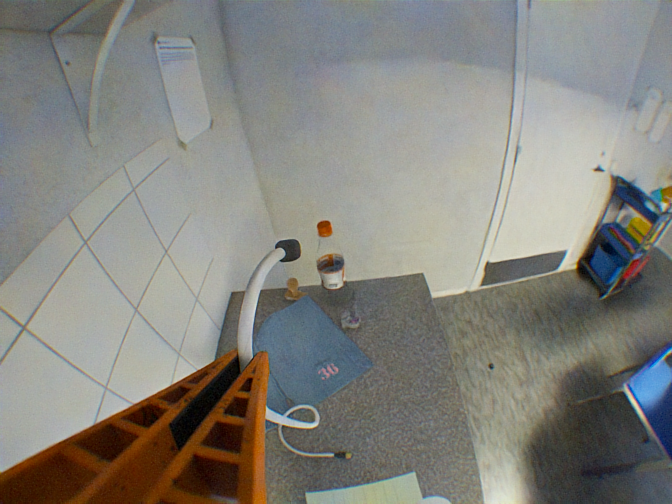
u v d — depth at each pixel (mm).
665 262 1415
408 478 338
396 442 401
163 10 323
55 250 185
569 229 1389
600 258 1367
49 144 165
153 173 410
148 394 313
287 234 1348
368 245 1424
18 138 122
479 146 1047
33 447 97
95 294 251
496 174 1143
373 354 562
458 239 1425
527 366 1216
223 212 761
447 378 488
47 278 169
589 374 1010
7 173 116
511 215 1303
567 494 570
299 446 412
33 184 151
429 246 1450
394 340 582
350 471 365
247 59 767
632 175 1049
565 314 1402
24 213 141
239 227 886
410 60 801
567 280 1623
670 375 495
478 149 1057
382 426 432
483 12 612
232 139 844
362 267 1532
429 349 550
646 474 451
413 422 428
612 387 875
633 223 1163
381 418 445
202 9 485
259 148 1033
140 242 371
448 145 1051
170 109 451
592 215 1317
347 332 614
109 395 228
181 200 518
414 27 701
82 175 232
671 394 442
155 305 395
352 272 1556
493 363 1298
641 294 1268
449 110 939
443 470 337
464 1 592
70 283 206
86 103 210
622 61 575
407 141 1043
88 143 235
